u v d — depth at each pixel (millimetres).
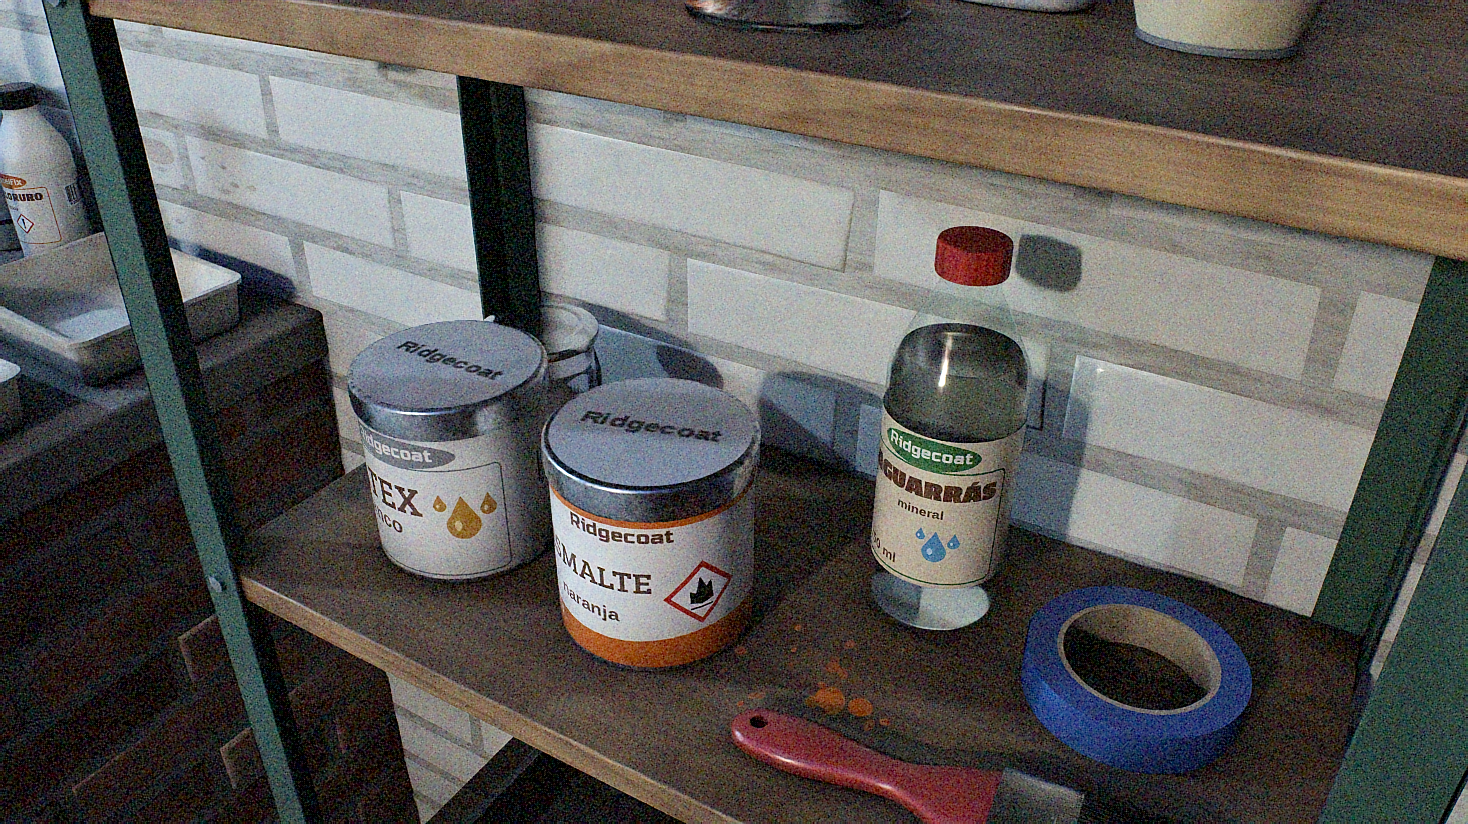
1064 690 546
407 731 1250
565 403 596
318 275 966
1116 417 641
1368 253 534
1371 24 407
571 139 755
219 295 926
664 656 583
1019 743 549
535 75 377
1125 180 292
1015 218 621
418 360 635
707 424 578
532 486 646
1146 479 650
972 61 339
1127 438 643
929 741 550
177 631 956
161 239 584
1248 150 273
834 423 749
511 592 644
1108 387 635
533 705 568
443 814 943
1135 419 635
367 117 848
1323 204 270
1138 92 311
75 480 819
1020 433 565
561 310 768
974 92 307
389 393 602
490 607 632
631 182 745
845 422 744
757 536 693
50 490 804
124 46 968
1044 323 640
